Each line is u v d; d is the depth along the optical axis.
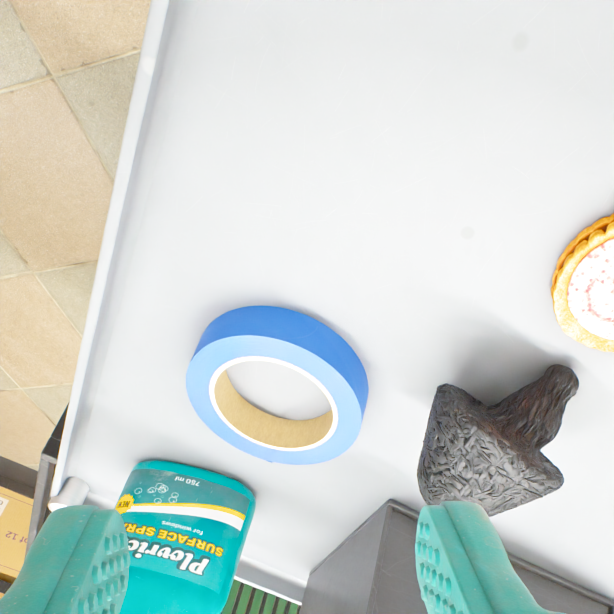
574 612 0.553
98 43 1.052
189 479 0.508
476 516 0.112
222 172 0.305
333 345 0.370
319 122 0.278
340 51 0.254
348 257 0.331
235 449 0.490
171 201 0.323
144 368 0.432
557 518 0.487
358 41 0.250
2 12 1.040
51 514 0.108
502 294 0.333
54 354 1.716
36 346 1.703
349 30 0.247
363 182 0.296
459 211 0.300
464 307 0.344
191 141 0.295
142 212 0.331
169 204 0.325
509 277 0.324
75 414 0.455
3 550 2.076
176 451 0.507
